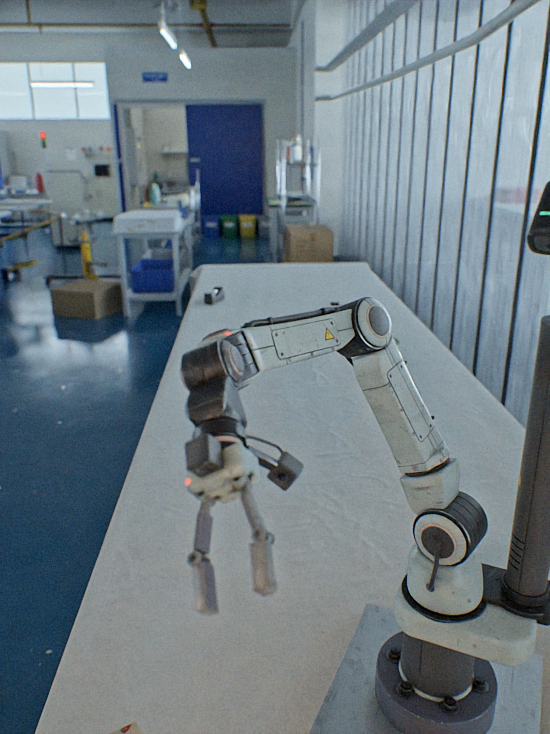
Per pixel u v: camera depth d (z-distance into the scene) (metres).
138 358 4.749
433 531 0.772
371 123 5.667
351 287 3.493
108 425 3.625
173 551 1.245
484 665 0.893
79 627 1.050
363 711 0.873
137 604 1.101
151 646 1.009
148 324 5.637
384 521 1.340
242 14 10.934
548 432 0.730
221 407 0.515
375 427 1.780
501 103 2.774
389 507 1.391
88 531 2.636
